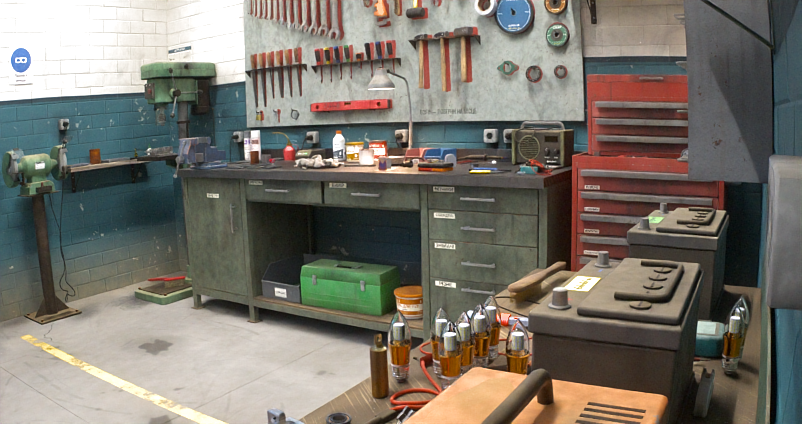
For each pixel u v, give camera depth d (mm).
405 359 932
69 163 4209
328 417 821
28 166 3674
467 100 3543
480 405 509
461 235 2992
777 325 798
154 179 4905
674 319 632
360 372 3049
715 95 1384
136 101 4688
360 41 3859
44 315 3886
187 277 4630
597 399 502
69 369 3022
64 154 3899
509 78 3389
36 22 3836
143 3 4636
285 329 3700
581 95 3190
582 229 2819
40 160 3754
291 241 4117
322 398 2764
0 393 2654
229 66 4537
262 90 4346
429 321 3158
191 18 4698
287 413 2617
